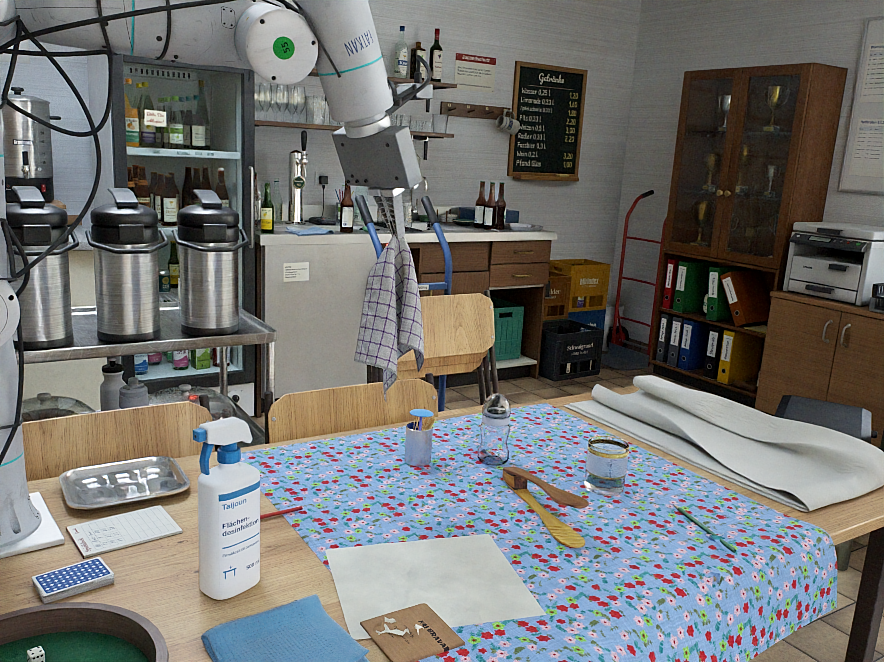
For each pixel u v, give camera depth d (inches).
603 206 220.49
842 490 59.02
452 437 67.37
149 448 63.25
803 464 64.92
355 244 153.76
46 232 70.21
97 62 133.24
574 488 58.38
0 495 45.26
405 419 74.11
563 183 210.90
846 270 150.32
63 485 52.76
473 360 103.85
